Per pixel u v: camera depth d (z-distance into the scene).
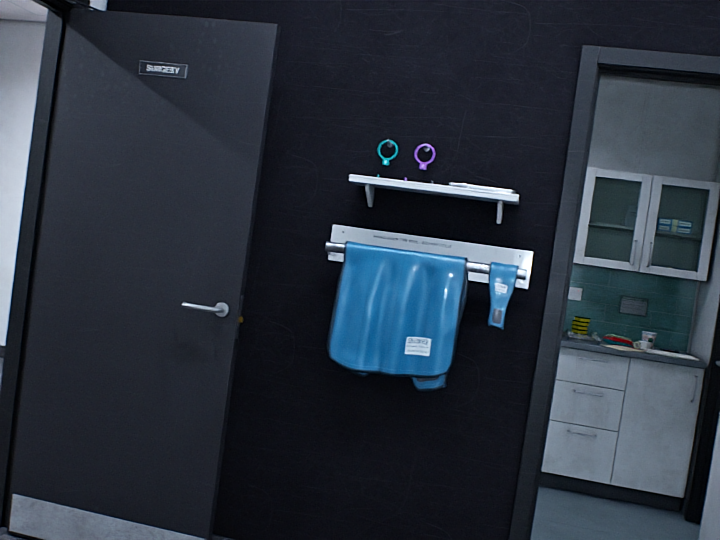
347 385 2.885
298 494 2.930
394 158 2.842
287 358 2.938
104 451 2.858
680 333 5.009
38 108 2.964
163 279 2.806
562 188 2.693
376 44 2.856
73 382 2.881
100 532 2.864
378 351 2.754
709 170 4.971
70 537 2.888
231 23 2.748
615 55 2.650
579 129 2.679
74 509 2.884
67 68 2.876
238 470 2.986
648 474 4.500
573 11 2.694
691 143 4.996
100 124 2.850
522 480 2.727
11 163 6.163
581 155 2.678
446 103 2.797
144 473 2.828
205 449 2.780
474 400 2.778
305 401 2.923
